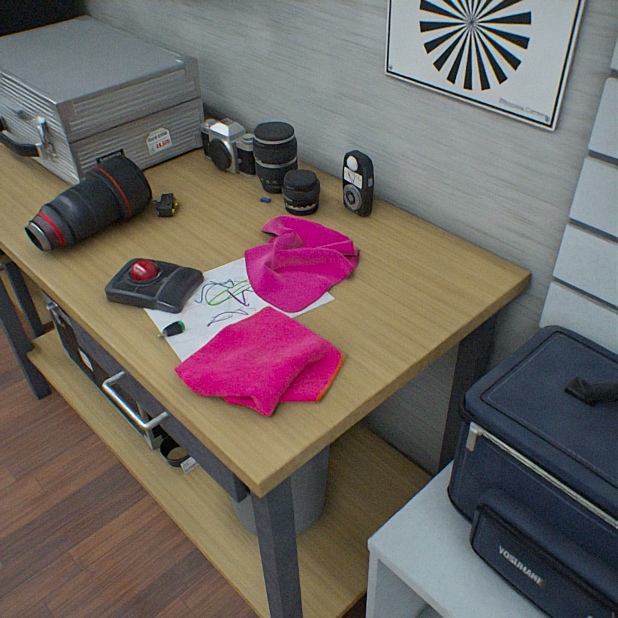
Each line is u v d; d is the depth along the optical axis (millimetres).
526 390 787
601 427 739
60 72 1160
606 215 822
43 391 1853
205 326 894
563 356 831
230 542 1319
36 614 1391
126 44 1270
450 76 916
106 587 1435
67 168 1159
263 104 1275
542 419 750
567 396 777
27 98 1133
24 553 1499
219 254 1025
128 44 1270
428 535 911
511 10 803
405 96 1002
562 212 896
